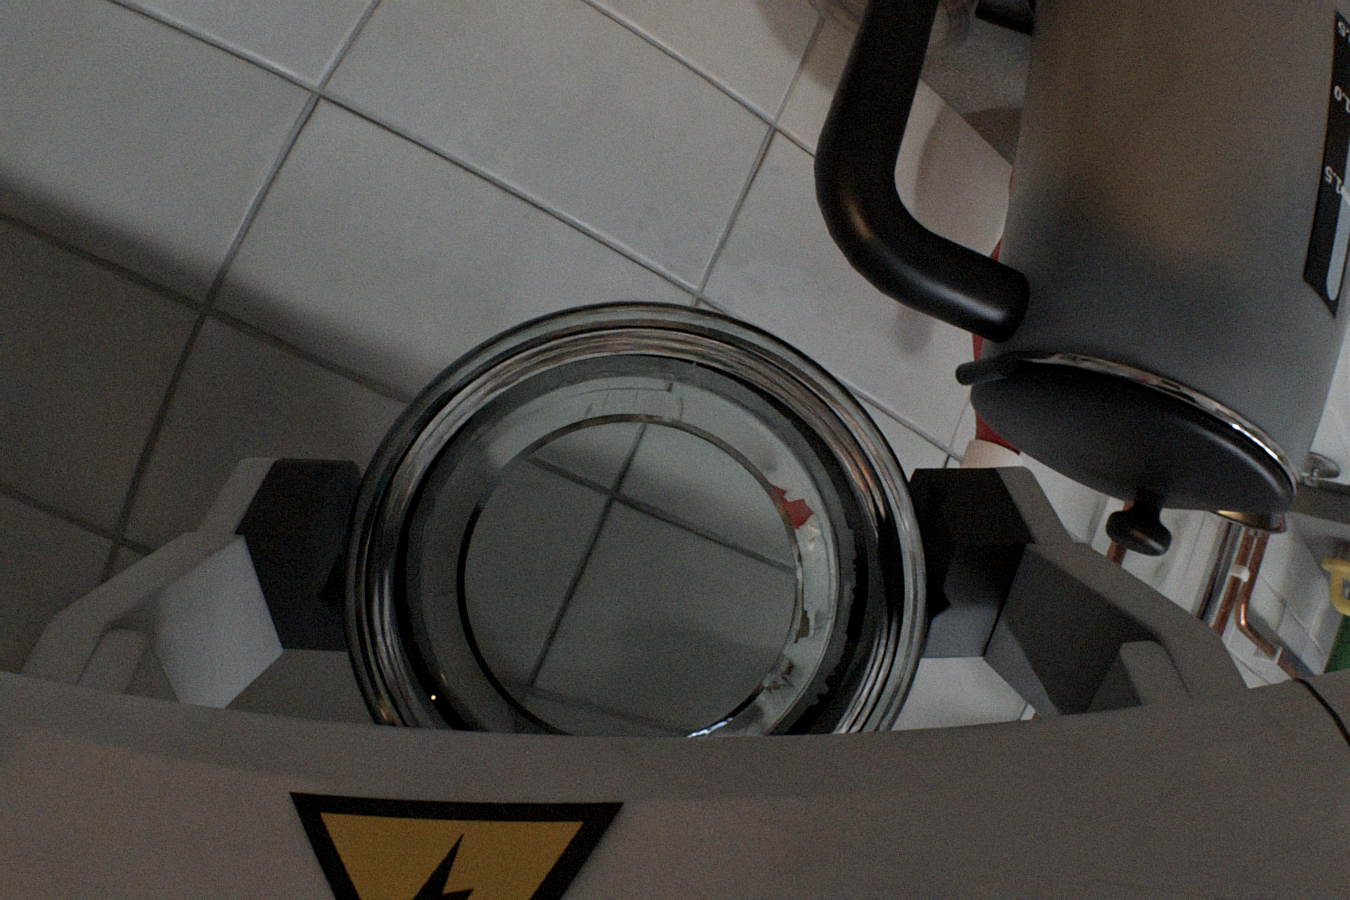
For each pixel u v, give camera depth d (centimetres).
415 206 35.0
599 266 39.4
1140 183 20.5
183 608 8.1
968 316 23.7
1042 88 24.9
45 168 27.1
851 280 46.3
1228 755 5.1
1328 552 87.4
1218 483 20.9
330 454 35.1
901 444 49.8
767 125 42.3
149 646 7.0
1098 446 23.1
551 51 36.4
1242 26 18.7
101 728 5.3
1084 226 21.8
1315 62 18.1
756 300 43.6
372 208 34.2
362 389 35.3
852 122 23.1
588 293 39.4
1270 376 18.8
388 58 33.2
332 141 32.8
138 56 28.0
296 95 31.7
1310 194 18.4
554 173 37.6
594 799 5.1
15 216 26.9
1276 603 89.4
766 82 41.9
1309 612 99.6
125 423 30.7
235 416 32.9
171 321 31.0
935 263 23.1
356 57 32.5
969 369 24.7
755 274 43.4
